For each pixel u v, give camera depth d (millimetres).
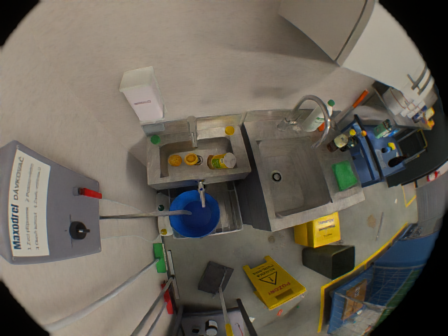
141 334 442
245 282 1250
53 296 178
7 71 115
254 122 834
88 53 322
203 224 1076
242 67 498
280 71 521
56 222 240
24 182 173
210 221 1055
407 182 1159
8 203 123
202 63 465
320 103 482
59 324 97
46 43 210
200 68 485
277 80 568
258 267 1209
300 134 816
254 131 813
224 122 810
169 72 480
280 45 406
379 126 798
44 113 307
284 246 1376
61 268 268
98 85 452
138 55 389
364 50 144
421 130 764
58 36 216
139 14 263
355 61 174
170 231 1220
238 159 787
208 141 856
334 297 961
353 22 113
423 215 1124
